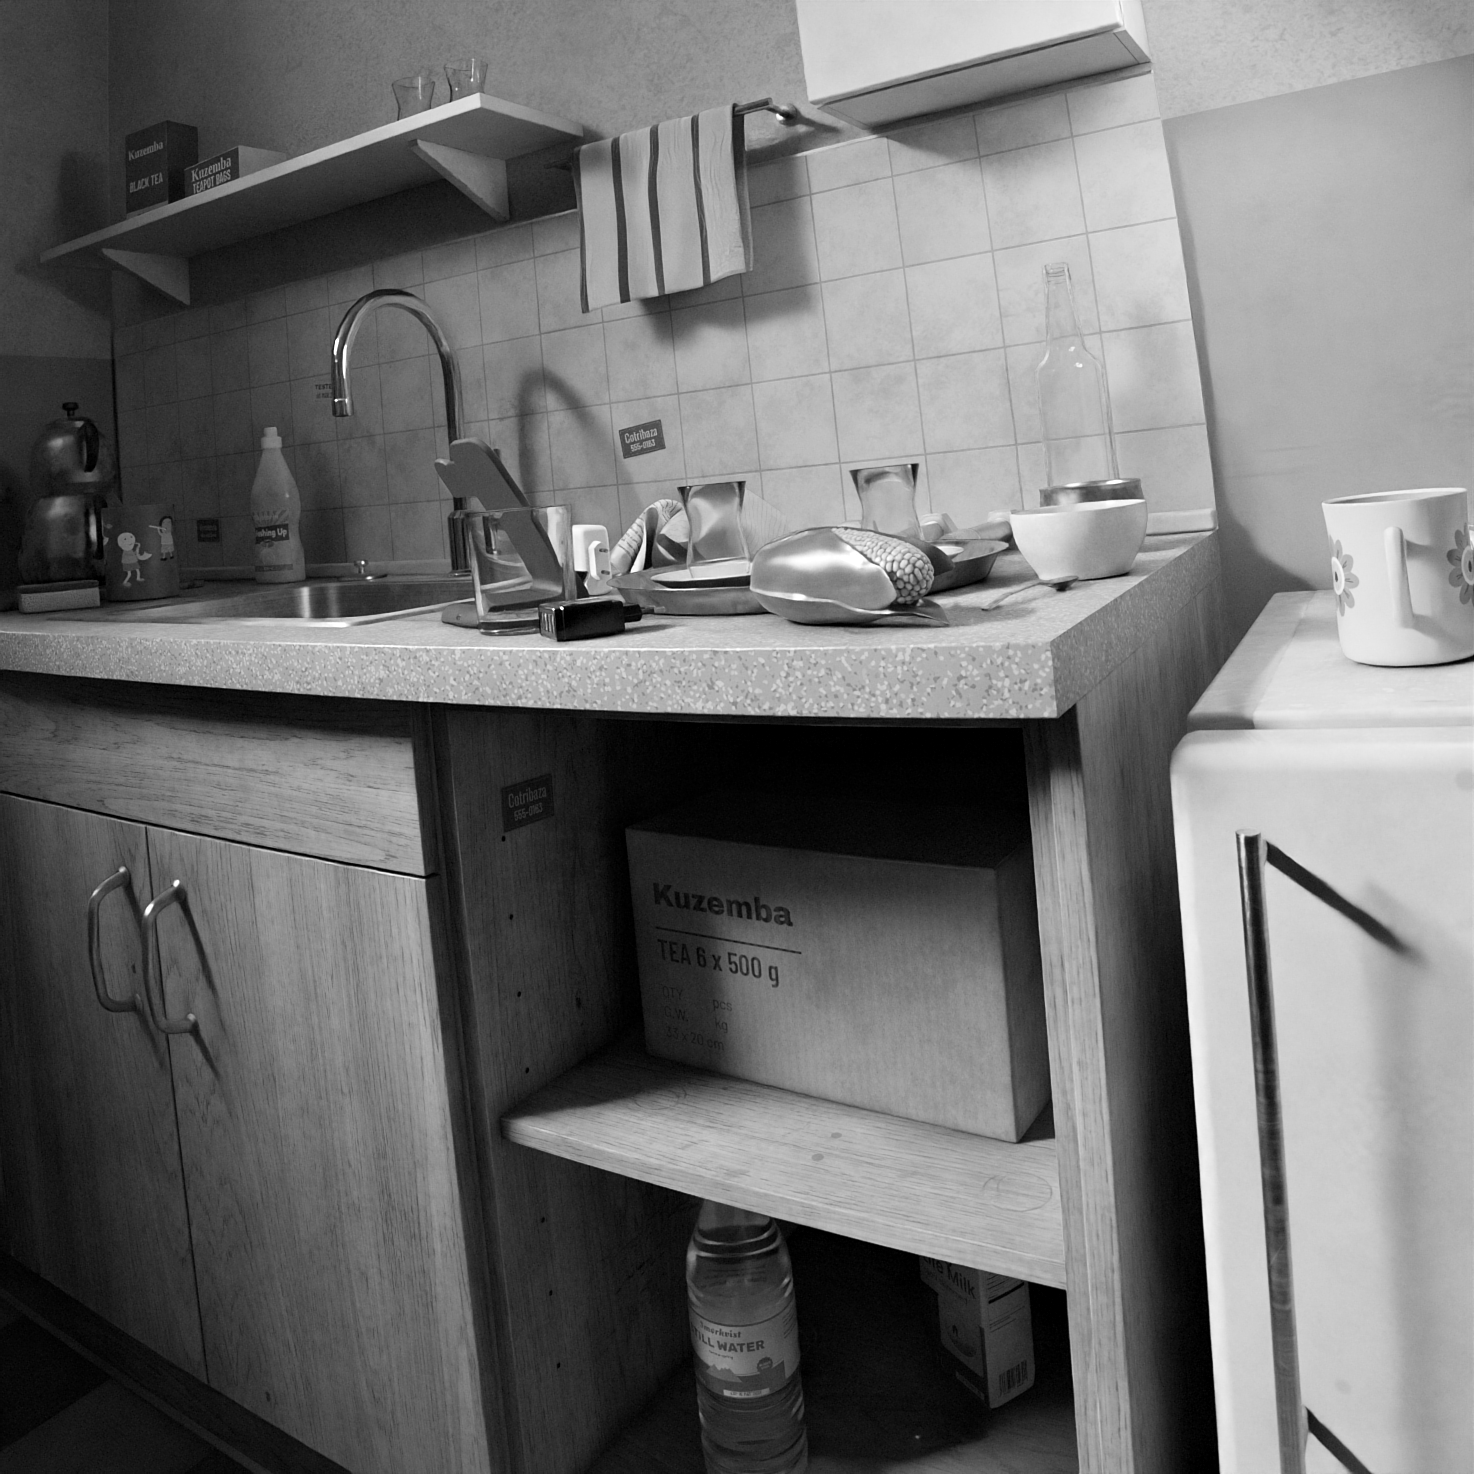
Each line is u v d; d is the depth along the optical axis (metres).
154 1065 1.078
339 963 0.935
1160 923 0.737
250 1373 0.989
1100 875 0.631
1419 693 0.612
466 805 0.907
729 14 1.445
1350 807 0.543
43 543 1.648
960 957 0.800
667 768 1.133
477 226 1.653
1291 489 1.073
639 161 1.427
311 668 0.907
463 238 1.653
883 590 0.699
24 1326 1.311
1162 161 1.147
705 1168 0.781
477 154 1.583
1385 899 0.531
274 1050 0.978
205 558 1.948
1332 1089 0.536
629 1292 0.964
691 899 0.943
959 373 1.255
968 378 1.249
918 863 0.824
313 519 1.800
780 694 0.684
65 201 2.102
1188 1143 0.746
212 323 1.964
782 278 1.378
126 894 1.108
